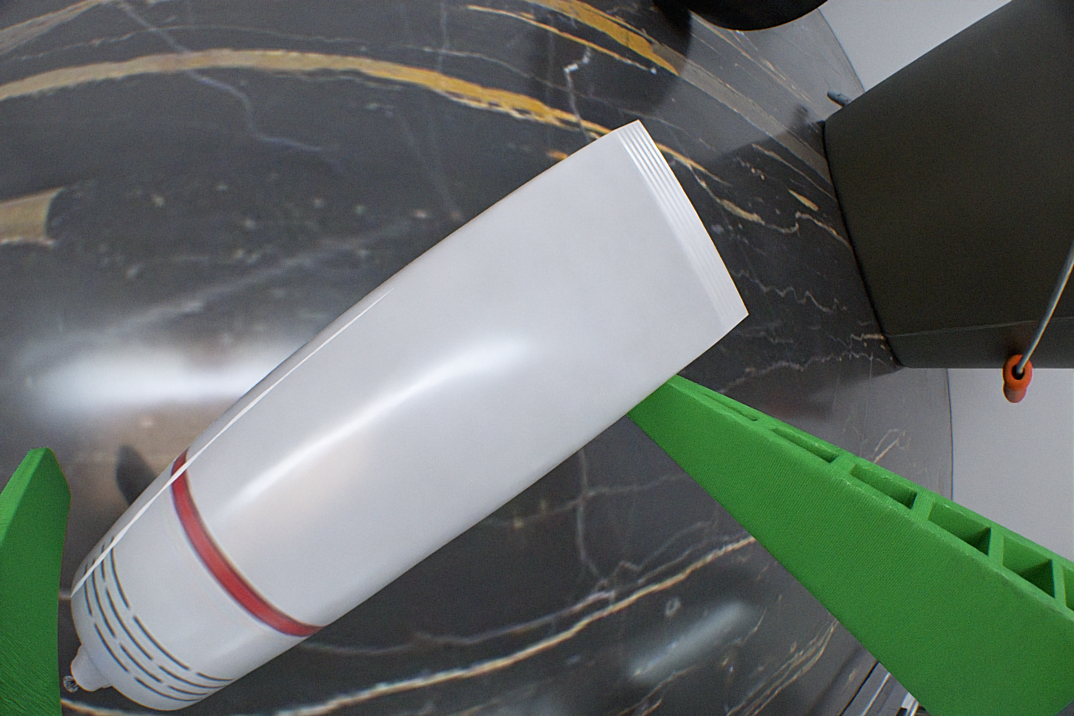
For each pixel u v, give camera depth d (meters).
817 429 0.165
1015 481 0.335
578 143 0.113
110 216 0.051
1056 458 0.281
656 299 0.069
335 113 0.078
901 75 0.179
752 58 0.204
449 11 0.096
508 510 0.088
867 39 0.440
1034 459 0.312
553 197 0.061
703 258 0.078
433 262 0.052
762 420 0.067
